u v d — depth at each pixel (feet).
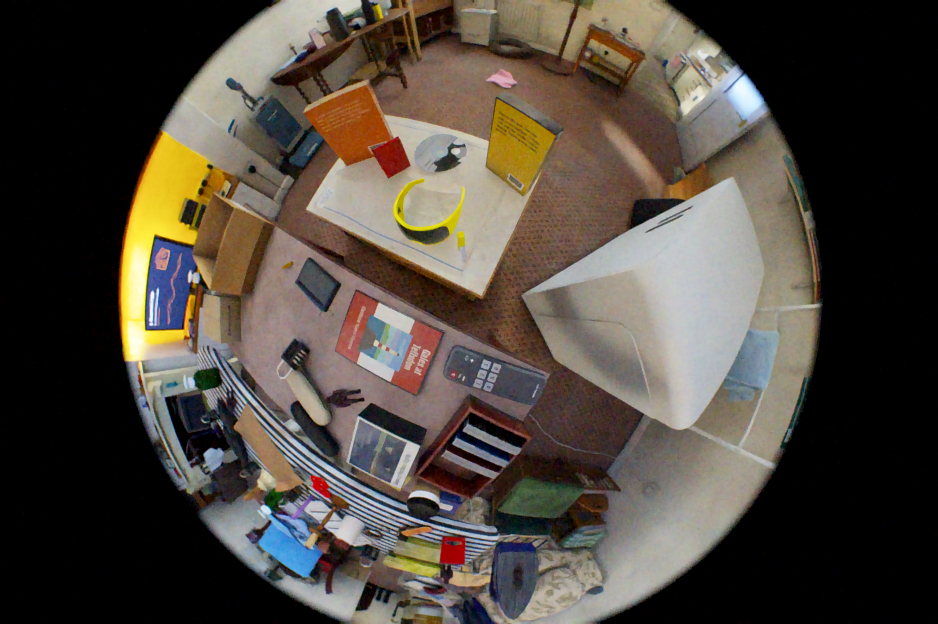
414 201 1.336
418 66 4.083
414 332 1.242
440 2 2.320
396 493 3.399
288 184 3.724
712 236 0.808
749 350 1.150
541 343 3.618
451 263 1.309
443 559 0.727
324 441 1.118
